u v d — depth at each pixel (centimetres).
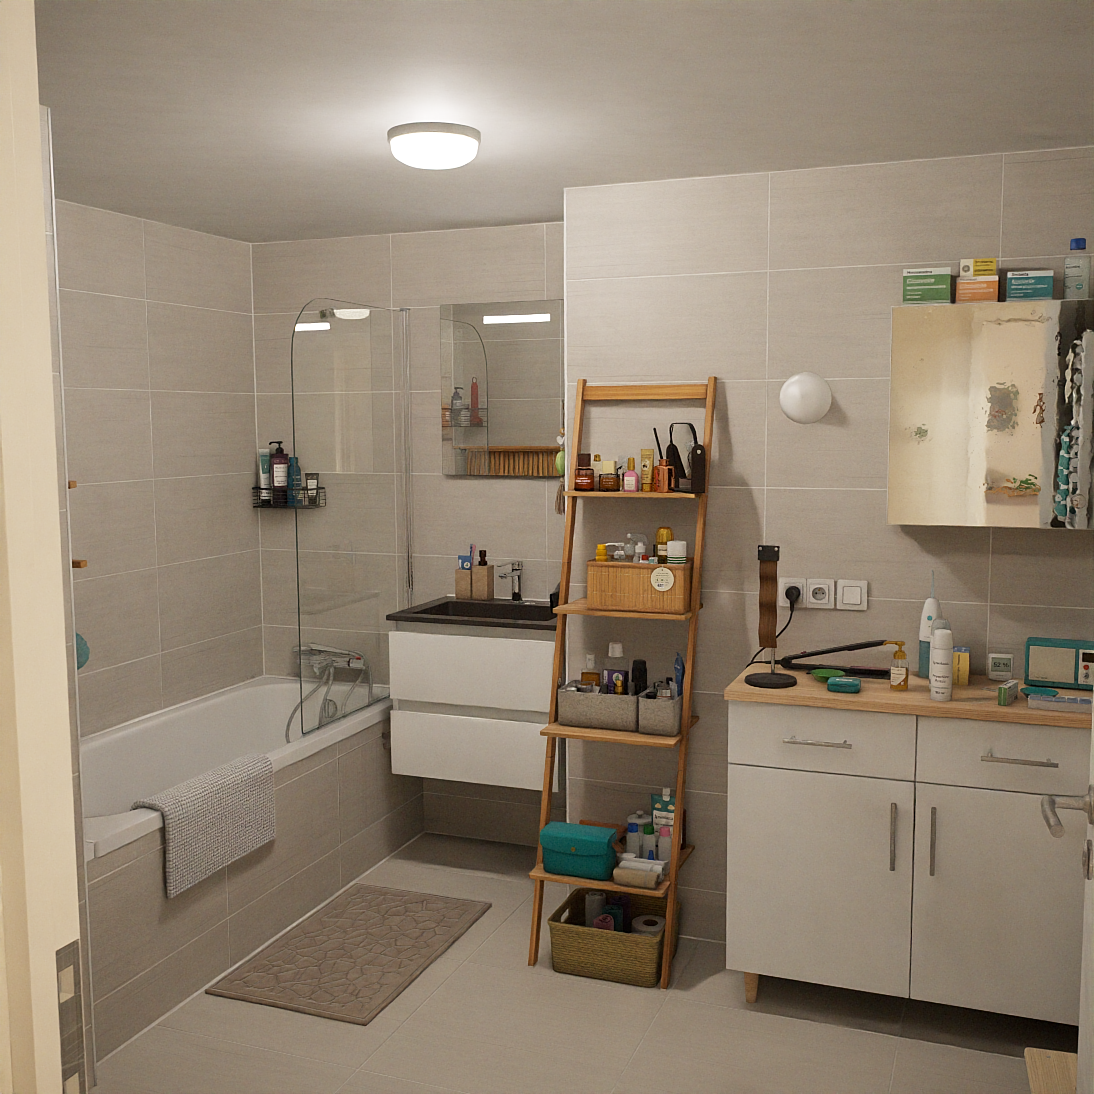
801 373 312.4
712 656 342.0
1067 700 275.9
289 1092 272.8
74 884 101.6
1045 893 278.4
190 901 316.5
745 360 330.2
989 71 230.8
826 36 209.1
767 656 336.2
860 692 296.1
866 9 195.4
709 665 342.6
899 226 312.2
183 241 411.2
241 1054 289.3
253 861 342.9
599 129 275.1
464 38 209.1
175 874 305.5
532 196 356.9
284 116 261.8
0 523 92.1
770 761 299.0
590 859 322.3
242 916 338.7
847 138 285.3
